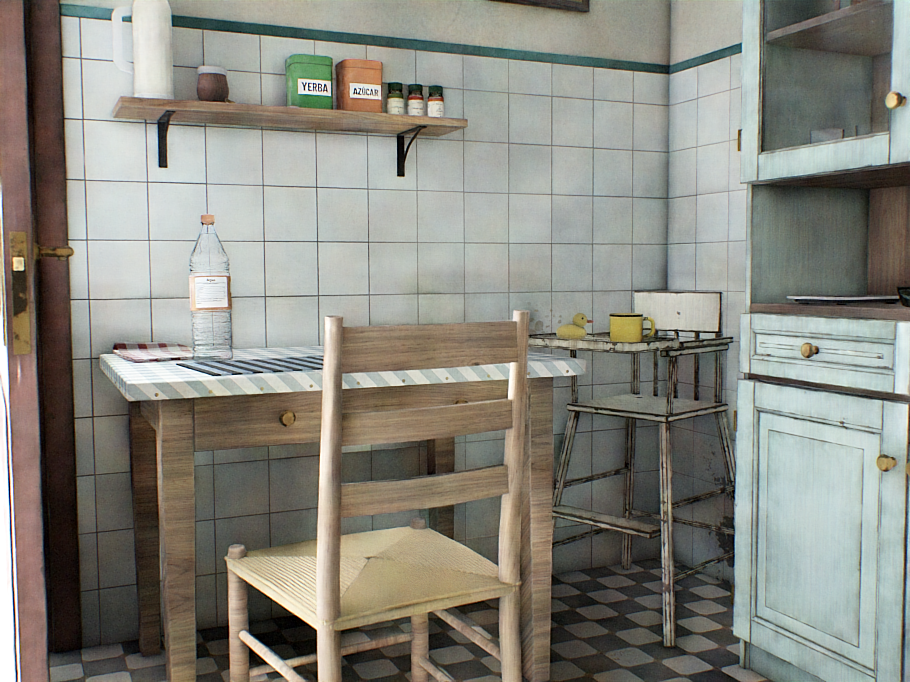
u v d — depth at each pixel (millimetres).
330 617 1432
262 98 2560
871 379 1897
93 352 2424
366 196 2698
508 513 1585
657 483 3178
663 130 3100
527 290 2930
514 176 2887
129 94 2421
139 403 2356
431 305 2801
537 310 2947
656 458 3170
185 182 2491
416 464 2812
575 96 2957
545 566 2223
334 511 1414
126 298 2448
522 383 1555
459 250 2827
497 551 2942
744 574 2255
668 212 3128
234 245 2553
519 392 1556
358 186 2686
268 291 2599
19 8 1454
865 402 1913
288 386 1900
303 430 1965
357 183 2684
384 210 2722
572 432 2724
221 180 2529
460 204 2819
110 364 2143
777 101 2233
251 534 2621
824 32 2100
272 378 1885
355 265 2697
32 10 2311
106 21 2388
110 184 2416
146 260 2463
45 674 1528
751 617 2240
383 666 2333
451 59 2779
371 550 1746
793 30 2099
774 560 2164
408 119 2523
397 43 2709
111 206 2420
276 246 2600
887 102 1801
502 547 1598
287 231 2610
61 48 2351
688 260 3043
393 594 1529
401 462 2792
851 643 1969
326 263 2661
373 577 1602
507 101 2862
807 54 2261
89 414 2429
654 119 3083
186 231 2500
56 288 2371
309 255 2640
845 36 2137
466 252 2837
